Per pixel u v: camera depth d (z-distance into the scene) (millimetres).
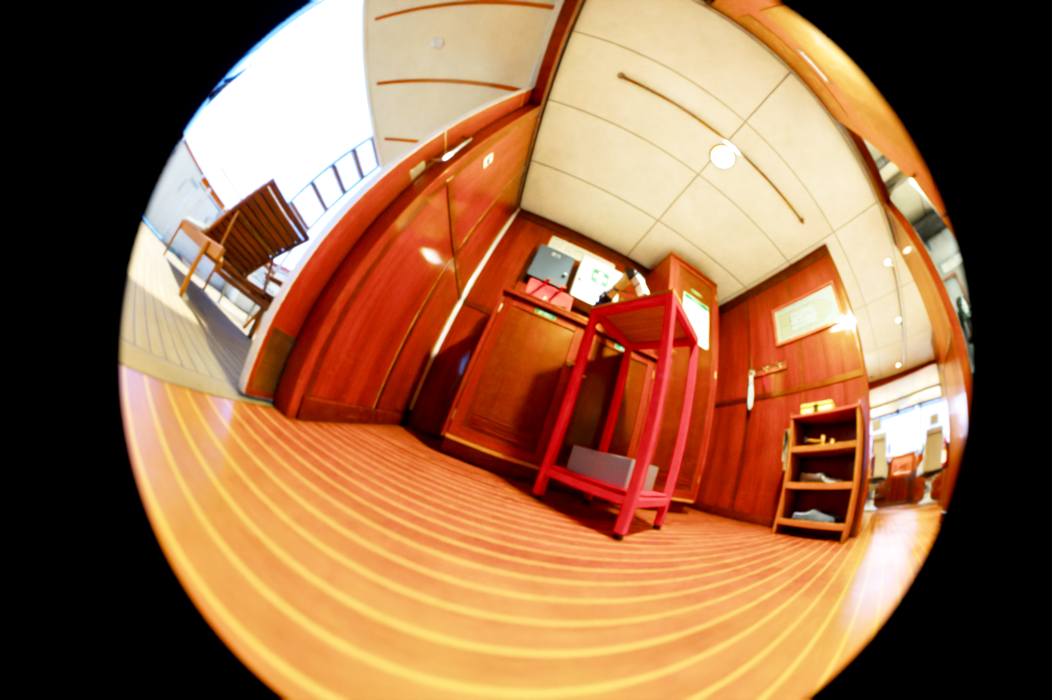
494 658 103
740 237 1418
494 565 289
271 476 170
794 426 902
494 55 710
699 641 124
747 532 779
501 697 56
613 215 1795
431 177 635
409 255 753
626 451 1231
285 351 388
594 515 831
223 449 112
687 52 407
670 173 1249
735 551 499
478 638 125
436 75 836
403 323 942
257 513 98
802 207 859
